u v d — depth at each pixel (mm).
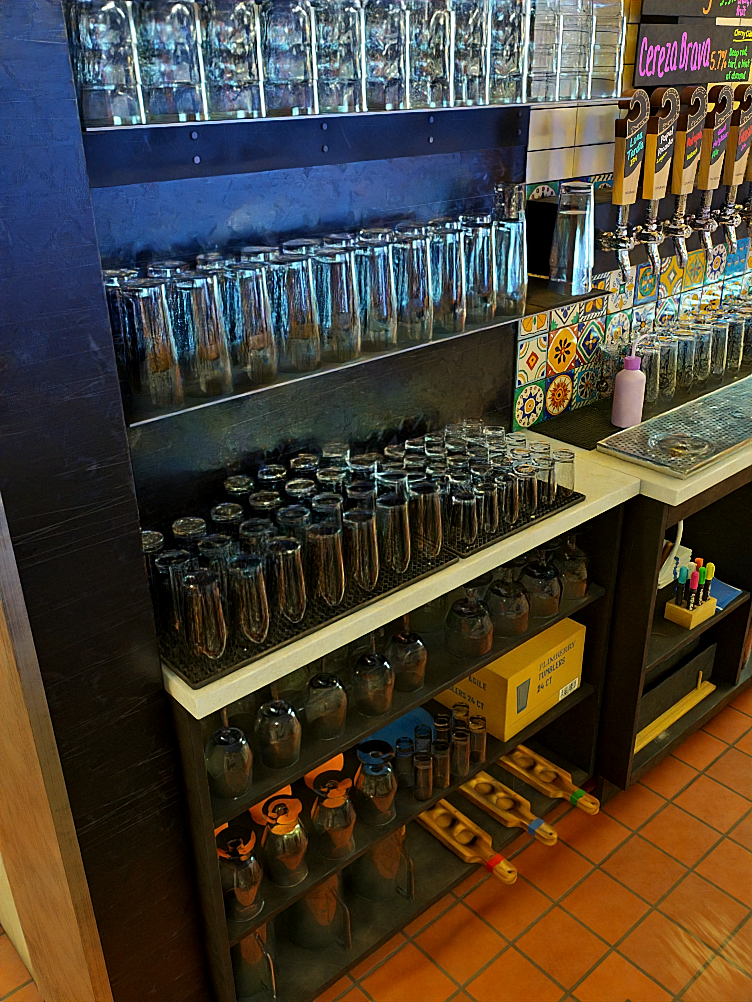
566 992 1803
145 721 1280
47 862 1342
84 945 1338
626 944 1899
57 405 1041
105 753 1251
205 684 1242
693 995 1793
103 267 1304
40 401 1025
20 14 885
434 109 1306
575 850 2128
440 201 1704
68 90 938
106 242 1295
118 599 1183
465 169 1721
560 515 1699
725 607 2265
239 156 1386
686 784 2317
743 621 2370
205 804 1338
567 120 1859
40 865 1392
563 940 1910
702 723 2363
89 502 1109
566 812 2237
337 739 1547
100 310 1039
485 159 1748
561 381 2141
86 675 1188
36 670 1133
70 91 940
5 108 903
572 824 2201
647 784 2319
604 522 1927
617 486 1811
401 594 1453
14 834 1484
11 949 1911
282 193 1466
